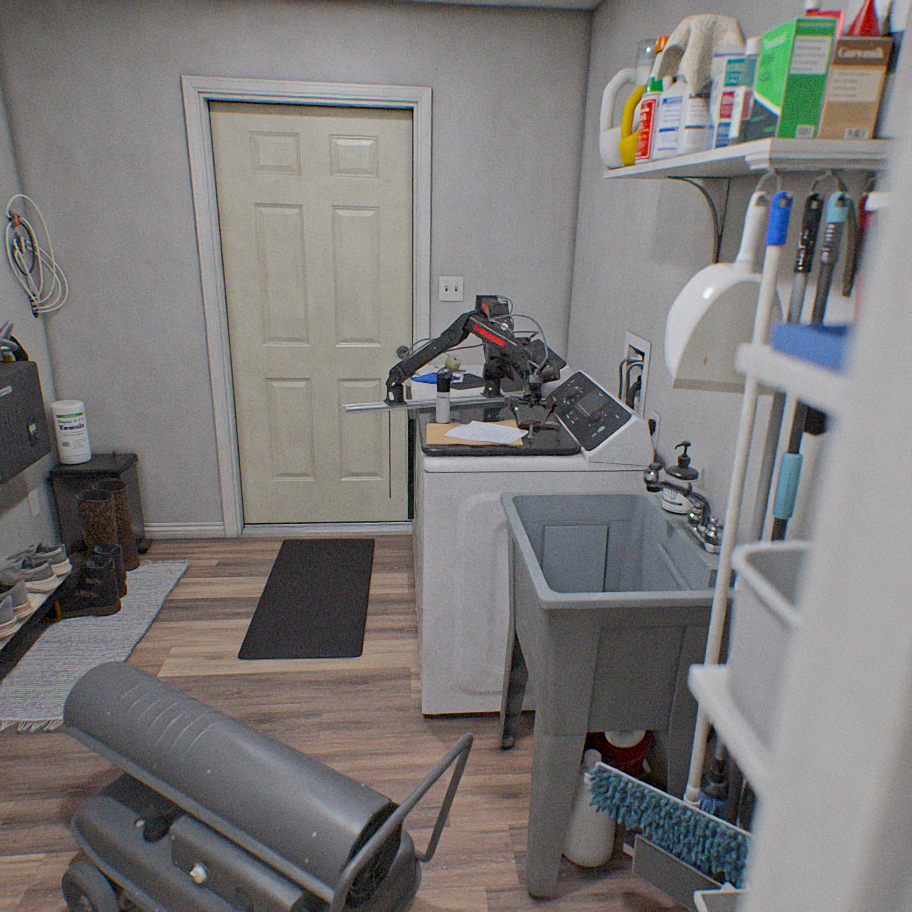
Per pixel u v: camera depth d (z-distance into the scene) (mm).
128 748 1674
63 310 3281
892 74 1103
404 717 2410
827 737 238
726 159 1274
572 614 1520
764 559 575
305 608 3031
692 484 1898
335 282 3438
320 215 3331
